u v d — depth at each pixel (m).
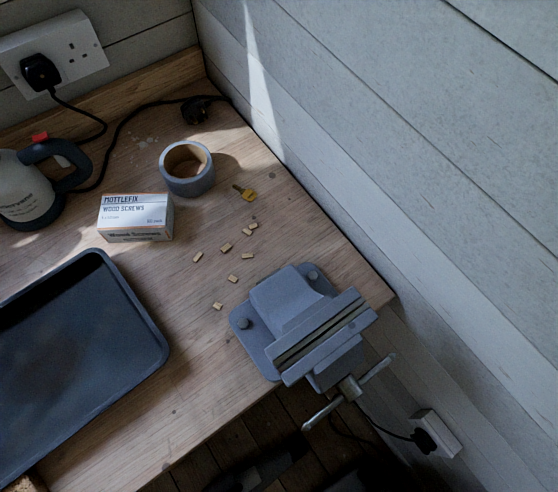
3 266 0.632
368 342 0.887
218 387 0.556
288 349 0.459
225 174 0.717
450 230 0.430
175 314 0.601
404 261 0.552
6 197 0.579
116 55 0.689
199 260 0.641
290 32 0.486
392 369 0.847
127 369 0.562
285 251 0.650
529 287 0.377
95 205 0.684
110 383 0.553
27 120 0.676
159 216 0.619
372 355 0.913
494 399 0.548
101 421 0.534
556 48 0.247
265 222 0.674
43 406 0.539
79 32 0.588
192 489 1.257
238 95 0.745
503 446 0.602
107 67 0.696
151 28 0.690
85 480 0.504
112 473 0.507
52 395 0.545
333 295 0.603
